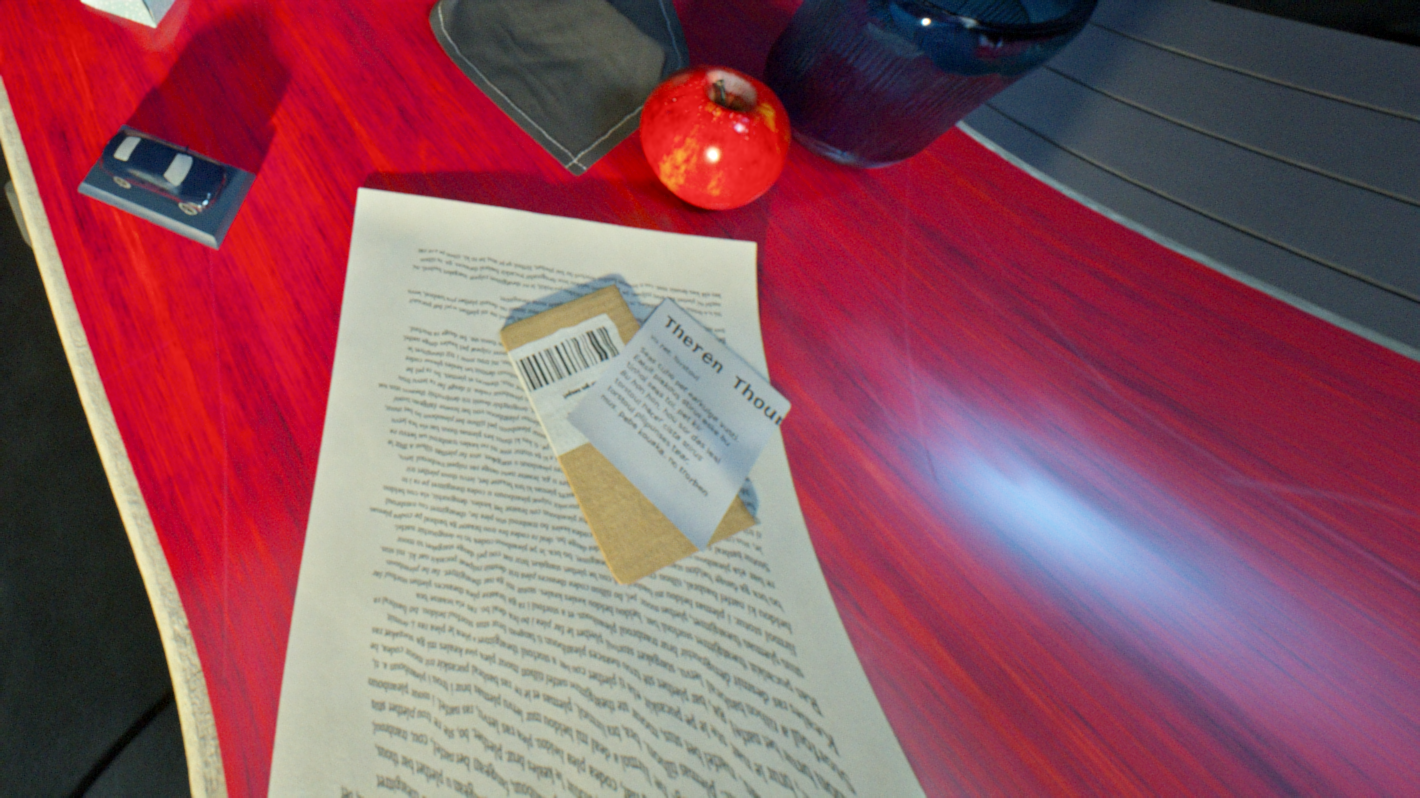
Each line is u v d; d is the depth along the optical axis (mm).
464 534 321
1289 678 323
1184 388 370
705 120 383
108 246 414
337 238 414
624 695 289
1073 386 364
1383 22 1641
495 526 323
